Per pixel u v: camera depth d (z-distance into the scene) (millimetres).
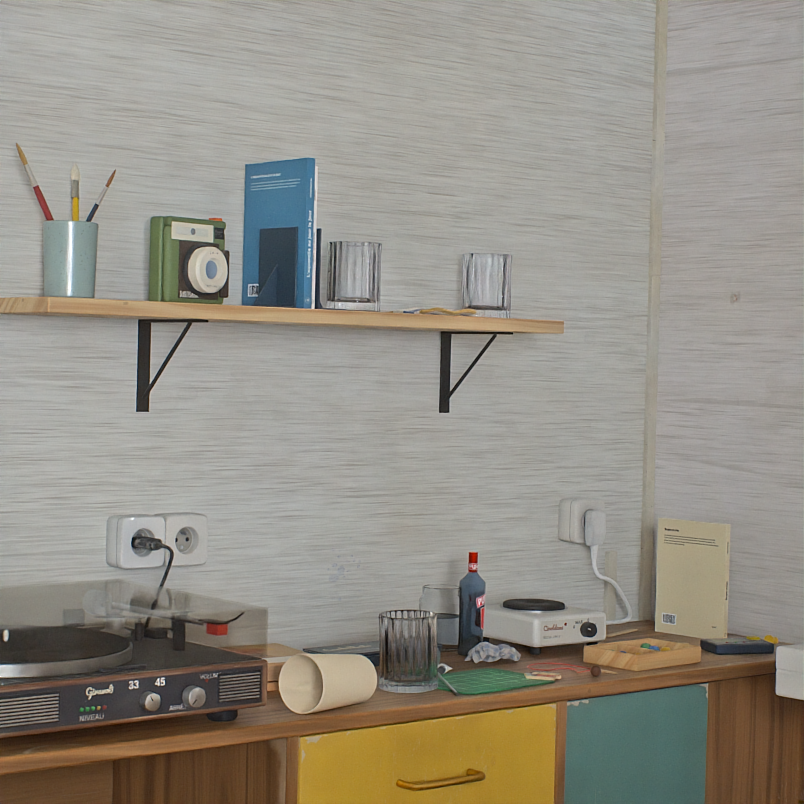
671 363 3289
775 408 3112
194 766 2453
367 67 2889
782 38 3105
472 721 2489
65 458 2577
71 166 2568
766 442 3126
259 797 2340
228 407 2746
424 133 2966
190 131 2688
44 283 2455
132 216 2632
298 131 2810
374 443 2922
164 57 2657
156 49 2648
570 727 2615
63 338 2569
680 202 3276
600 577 3167
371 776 2382
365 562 2918
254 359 2772
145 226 2646
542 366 3147
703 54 3237
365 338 2904
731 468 3183
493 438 3081
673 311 3287
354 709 2379
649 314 3300
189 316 2484
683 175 3271
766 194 3129
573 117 3174
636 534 3306
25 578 2543
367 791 2378
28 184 2527
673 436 3285
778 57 3111
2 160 2501
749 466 3153
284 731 2282
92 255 2456
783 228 3101
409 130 2947
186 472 2703
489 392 3072
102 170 2599
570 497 3199
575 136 3179
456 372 3025
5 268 2509
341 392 2878
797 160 3080
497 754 2520
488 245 3061
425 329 2873
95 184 2592
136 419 2647
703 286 3234
